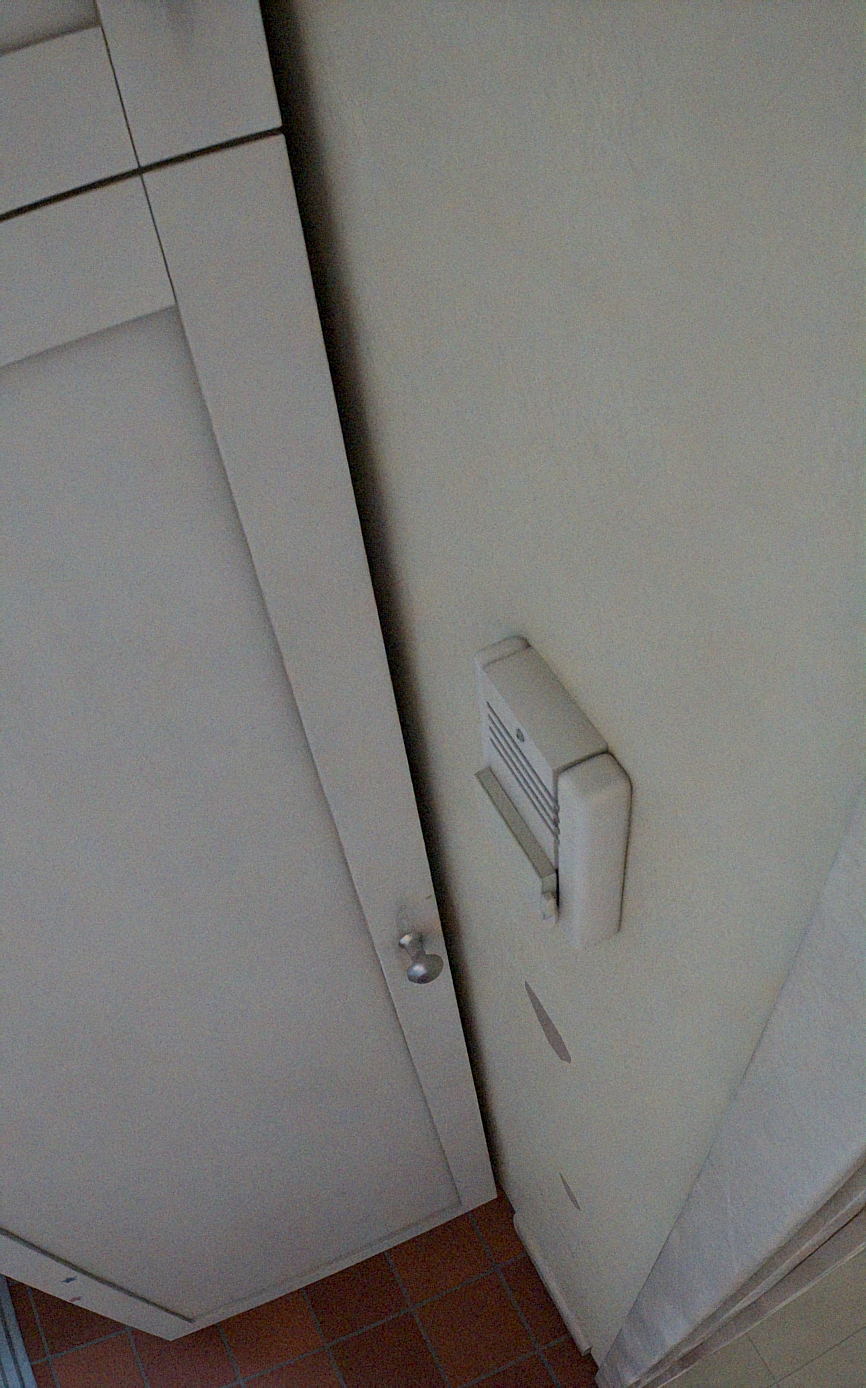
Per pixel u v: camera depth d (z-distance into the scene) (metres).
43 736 0.557
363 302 0.443
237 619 0.562
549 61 0.224
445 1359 1.503
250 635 0.574
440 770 0.706
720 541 0.249
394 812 0.735
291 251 0.422
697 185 0.197
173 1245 1.198
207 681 0.583
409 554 0.548
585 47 0.208
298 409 0.479
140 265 0.398
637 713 0.343
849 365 0.179
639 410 0.260
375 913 0.820
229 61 0.355
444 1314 1.553
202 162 0.379
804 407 0.197
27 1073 0.784
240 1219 1.222
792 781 0.261
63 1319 1.581
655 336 0.238
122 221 0.382
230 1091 0.952
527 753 0.398
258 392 0.463
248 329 0.439
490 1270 1.596
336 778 0.681
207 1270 1.323
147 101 0.353
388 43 0.302
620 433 0.275
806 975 0.259
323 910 0.799
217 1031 0.861
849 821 0.214
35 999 0.720
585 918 0.428
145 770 0.610
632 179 0.217
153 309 0.414
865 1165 0.302
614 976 0.497
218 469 0.492
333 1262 1.526
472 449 0.391
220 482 0.497
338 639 0.594
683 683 0.301
